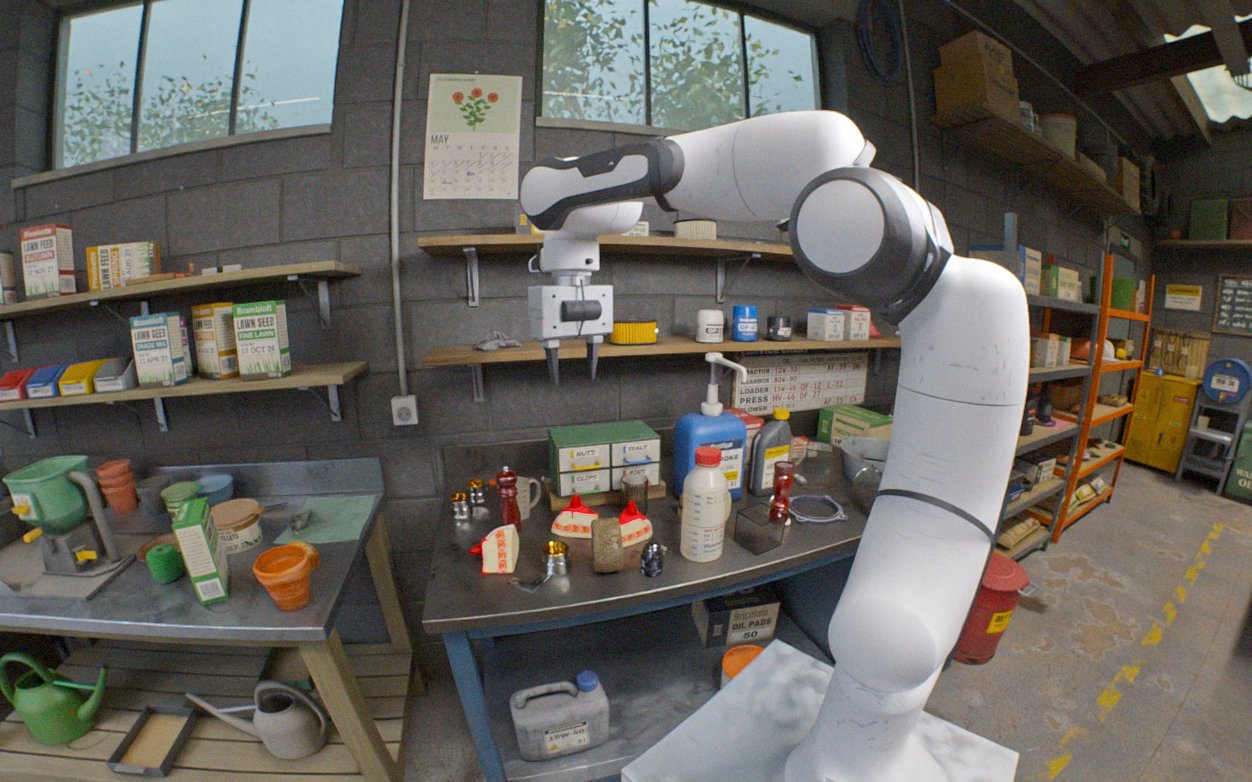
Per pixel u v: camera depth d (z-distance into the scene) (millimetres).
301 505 1101
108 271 770
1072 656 1194
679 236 1214
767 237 1441
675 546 932
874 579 301
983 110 1293
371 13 952
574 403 1376
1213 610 1110
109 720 720
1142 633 1162
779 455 1144
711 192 419
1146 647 1088
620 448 1099
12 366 788
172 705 818
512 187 1187
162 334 803
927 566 278
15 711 610
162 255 924
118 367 843
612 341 1169
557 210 521
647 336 1160
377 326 1167
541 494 1192
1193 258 2358
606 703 997
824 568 1362
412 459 1270
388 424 1230
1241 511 1749
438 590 760
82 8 699
